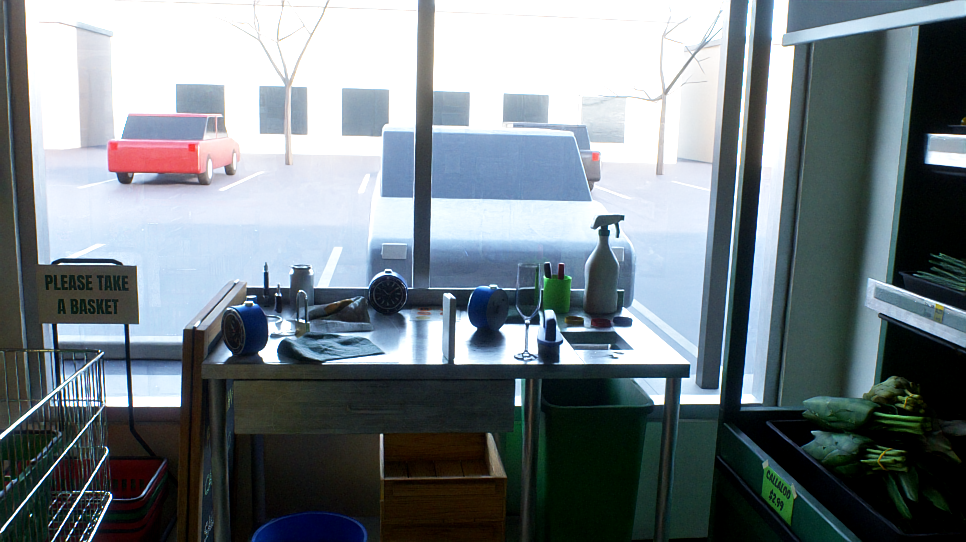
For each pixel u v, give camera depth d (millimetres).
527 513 2019
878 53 2522
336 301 2457
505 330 2228
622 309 2518
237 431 1892
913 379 1928
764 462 1673
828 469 1630
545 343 1989
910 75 1813
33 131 2364
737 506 1805
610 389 2419
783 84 2607
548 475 2072
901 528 1479
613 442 2051
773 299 2674
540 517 2166
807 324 2676
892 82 2449
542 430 2100
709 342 4619
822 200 2606
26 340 2452
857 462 1544
